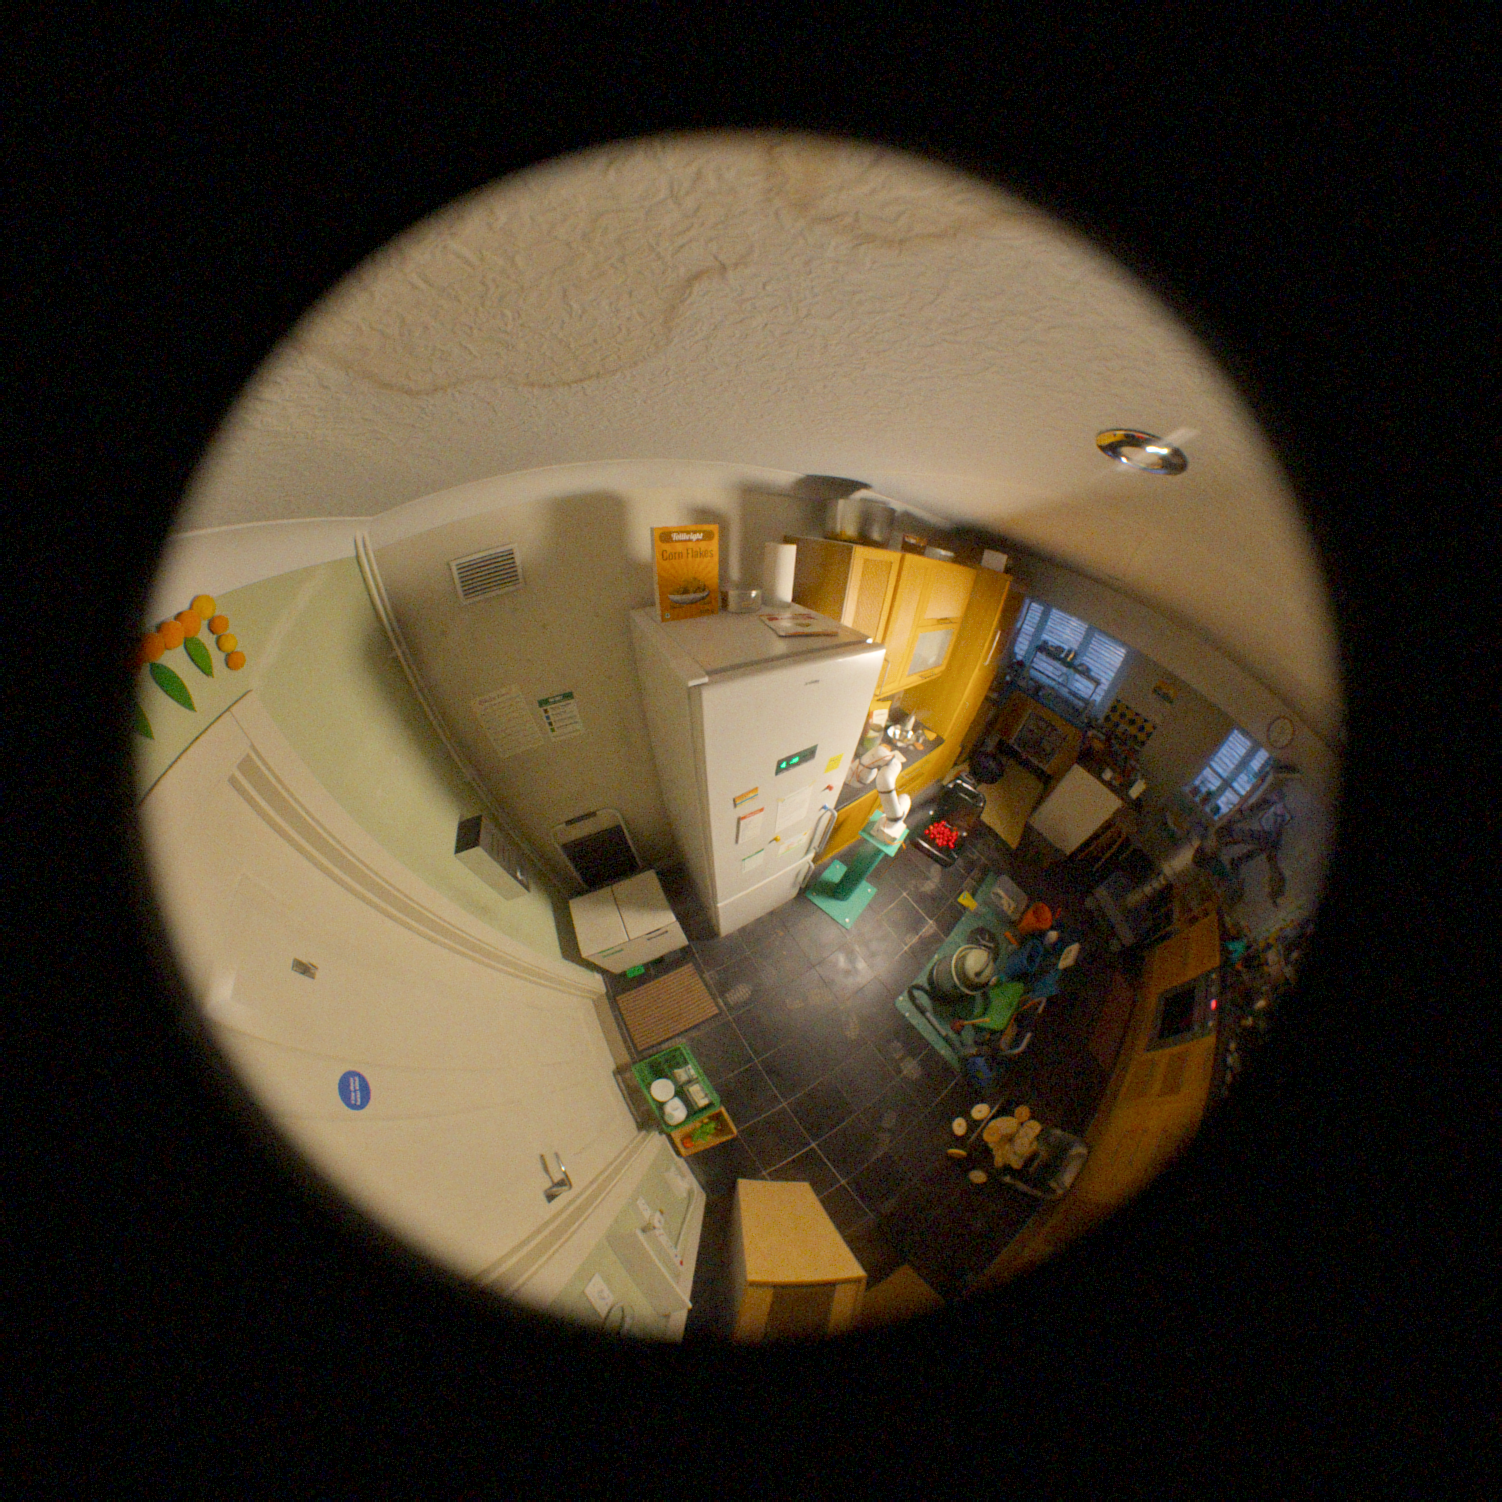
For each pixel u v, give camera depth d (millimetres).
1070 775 1896
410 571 542
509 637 850
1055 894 1711
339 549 296
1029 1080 709
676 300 99
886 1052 1119
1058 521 499
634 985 1458
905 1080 962
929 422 284
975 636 1552
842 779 1137
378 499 284
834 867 2151
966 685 1716
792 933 1775
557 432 356
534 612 855
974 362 116
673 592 834
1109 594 1200
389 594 530
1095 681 2102
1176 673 864
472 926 611
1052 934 1310
